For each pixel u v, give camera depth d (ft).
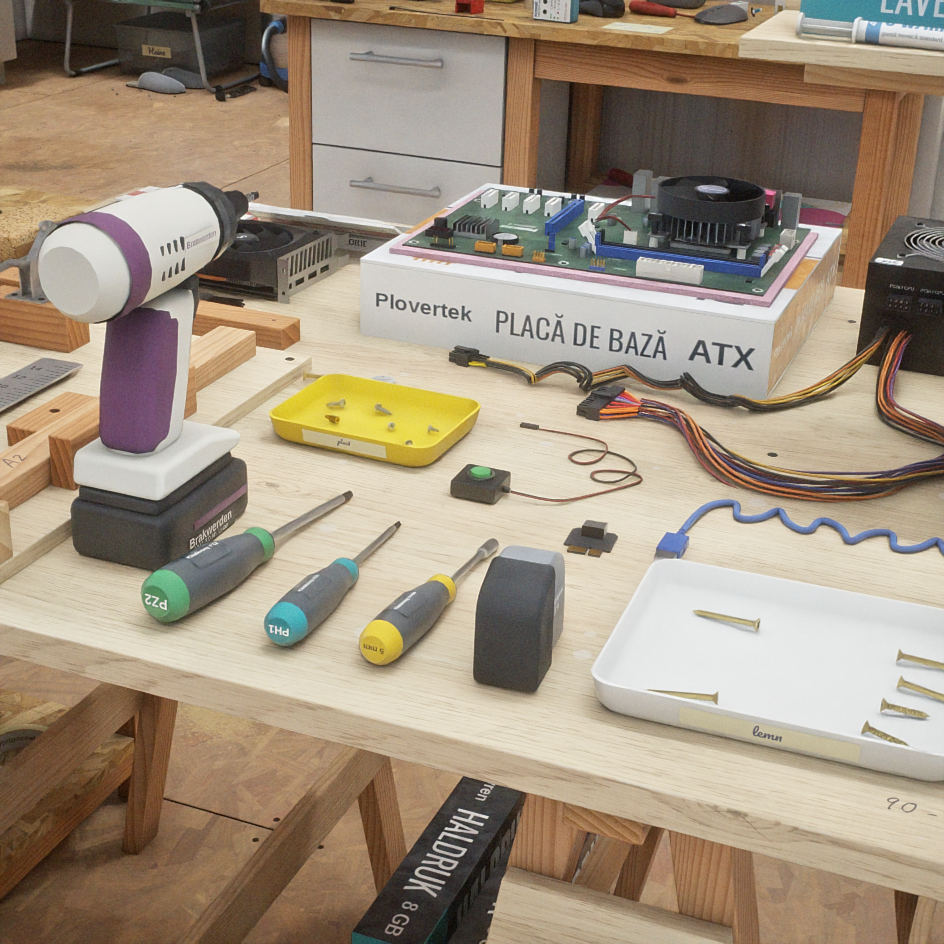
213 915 4.775
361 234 5.069
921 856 2.396
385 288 4.341
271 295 4.658
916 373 4.282
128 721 6.623
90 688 7.580
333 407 3.912
